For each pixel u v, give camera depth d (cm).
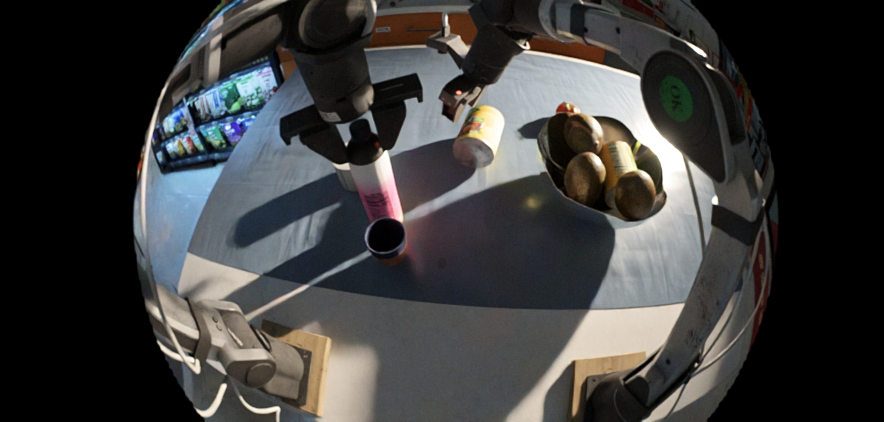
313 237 50.3
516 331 41.7
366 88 24.9
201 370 52.9
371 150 35.9
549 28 22.6
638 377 20.8
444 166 58.8
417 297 44.7
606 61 139.6
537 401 35.6
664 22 240.8
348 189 55.5
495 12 27.2
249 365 22.3
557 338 40.8
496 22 28.7
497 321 42.7
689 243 48.6
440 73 79.1
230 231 50.9
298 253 48.5
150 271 6.3
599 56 99.0
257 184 57.8
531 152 61.1
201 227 51.4
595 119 55.3
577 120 50.5
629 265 46.8
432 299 44.5
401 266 47.5
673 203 54.3
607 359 36.7
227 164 62.5
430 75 78.5
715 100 8.8
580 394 34.2
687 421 72.9
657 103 13.3
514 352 40.0
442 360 39.5
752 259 12.6
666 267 46.0
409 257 48.4
